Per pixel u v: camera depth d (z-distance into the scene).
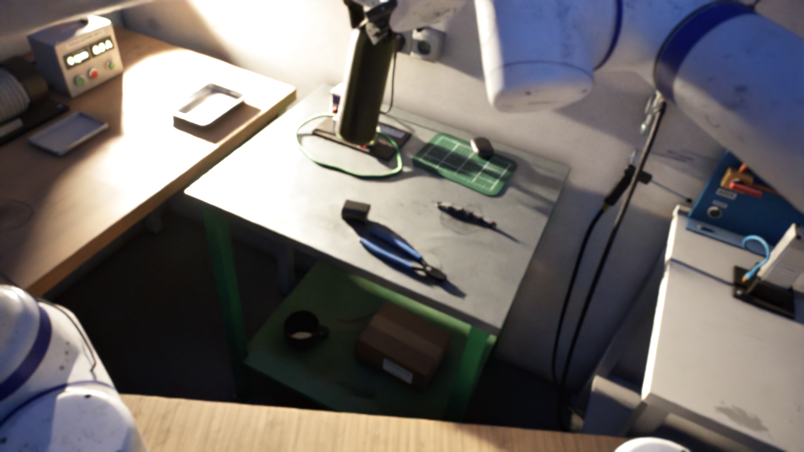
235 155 1.388
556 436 1.025
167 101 1.535
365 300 1.959
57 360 0.731
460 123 1.570
